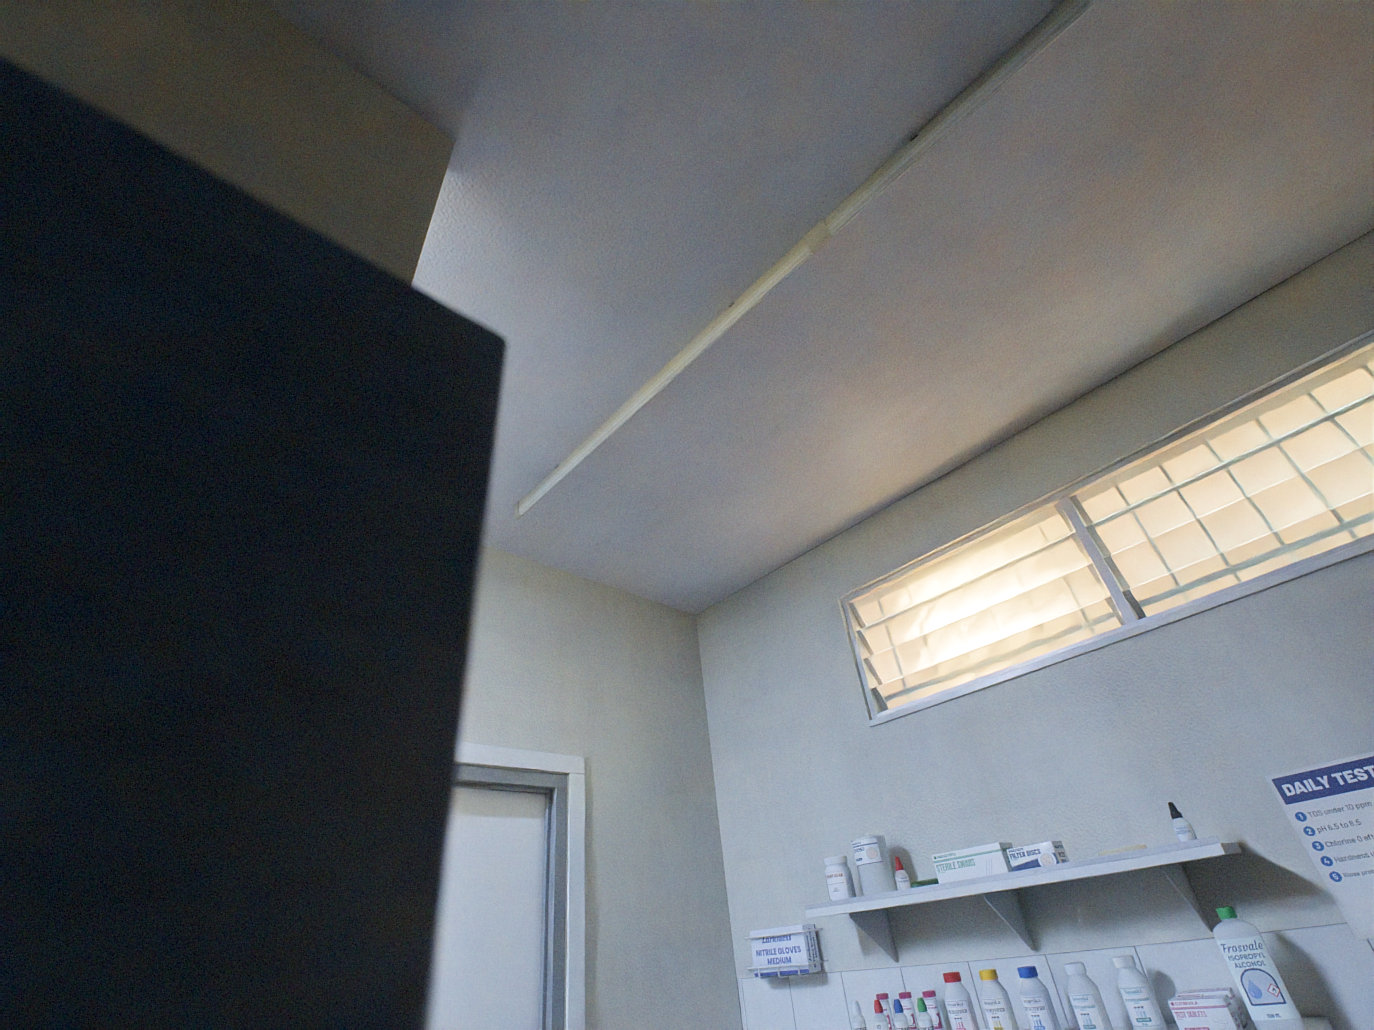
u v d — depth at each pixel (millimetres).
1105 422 1729
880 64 1042
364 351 154
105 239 121
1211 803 1290
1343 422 2526
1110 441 1701
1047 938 1416
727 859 2159
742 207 1229
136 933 79
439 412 162
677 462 1863
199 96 714
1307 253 1454
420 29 935
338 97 901
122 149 132
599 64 1000
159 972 79
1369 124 1201
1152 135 1186
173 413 114
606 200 1189
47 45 603
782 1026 1802
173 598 101
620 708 2182
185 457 112
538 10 932
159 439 111
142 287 121
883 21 990
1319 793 1173
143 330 118
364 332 157
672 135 1103
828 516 2195
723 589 2568
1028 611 3220
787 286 1393
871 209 1260
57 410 101
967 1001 1363
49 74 591
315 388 139
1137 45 1051
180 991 79
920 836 1710
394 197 881
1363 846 1106
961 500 1978
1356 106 1169
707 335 1444
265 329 137
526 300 1352
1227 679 1342
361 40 937
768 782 2146
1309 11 1025
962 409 1799
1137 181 1263
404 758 114
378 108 959
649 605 2554
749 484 1990
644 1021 1692
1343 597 1246
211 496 112
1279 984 1038
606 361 1517
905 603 3767
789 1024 1789
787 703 2205
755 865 2067
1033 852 1365
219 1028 80
